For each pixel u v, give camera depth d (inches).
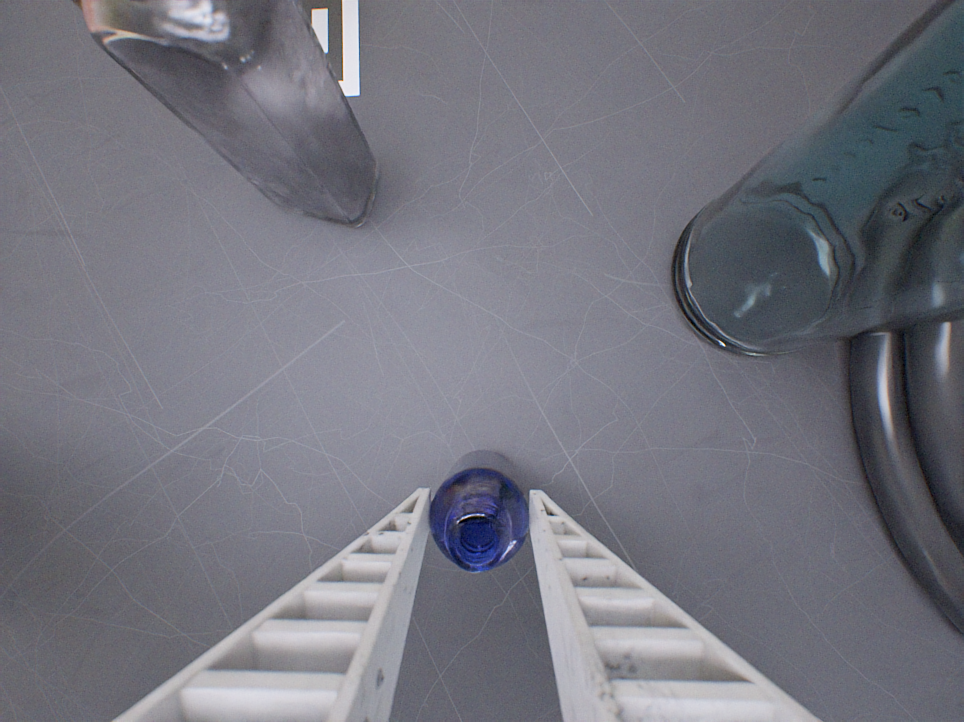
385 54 8.15
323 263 7.91
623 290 7.70
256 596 7.52
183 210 8.06
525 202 7.87
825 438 7.41
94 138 8.22
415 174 7.97
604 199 7.83
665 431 7.51
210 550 7.61
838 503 7.33
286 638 2.80
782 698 2.32
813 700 7.13
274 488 7.65
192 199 8.07
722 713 2.33
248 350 7.84
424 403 7.67
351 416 7.69
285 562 7.55
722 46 7.96
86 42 8.36
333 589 3.28
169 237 8.03
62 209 8.14
